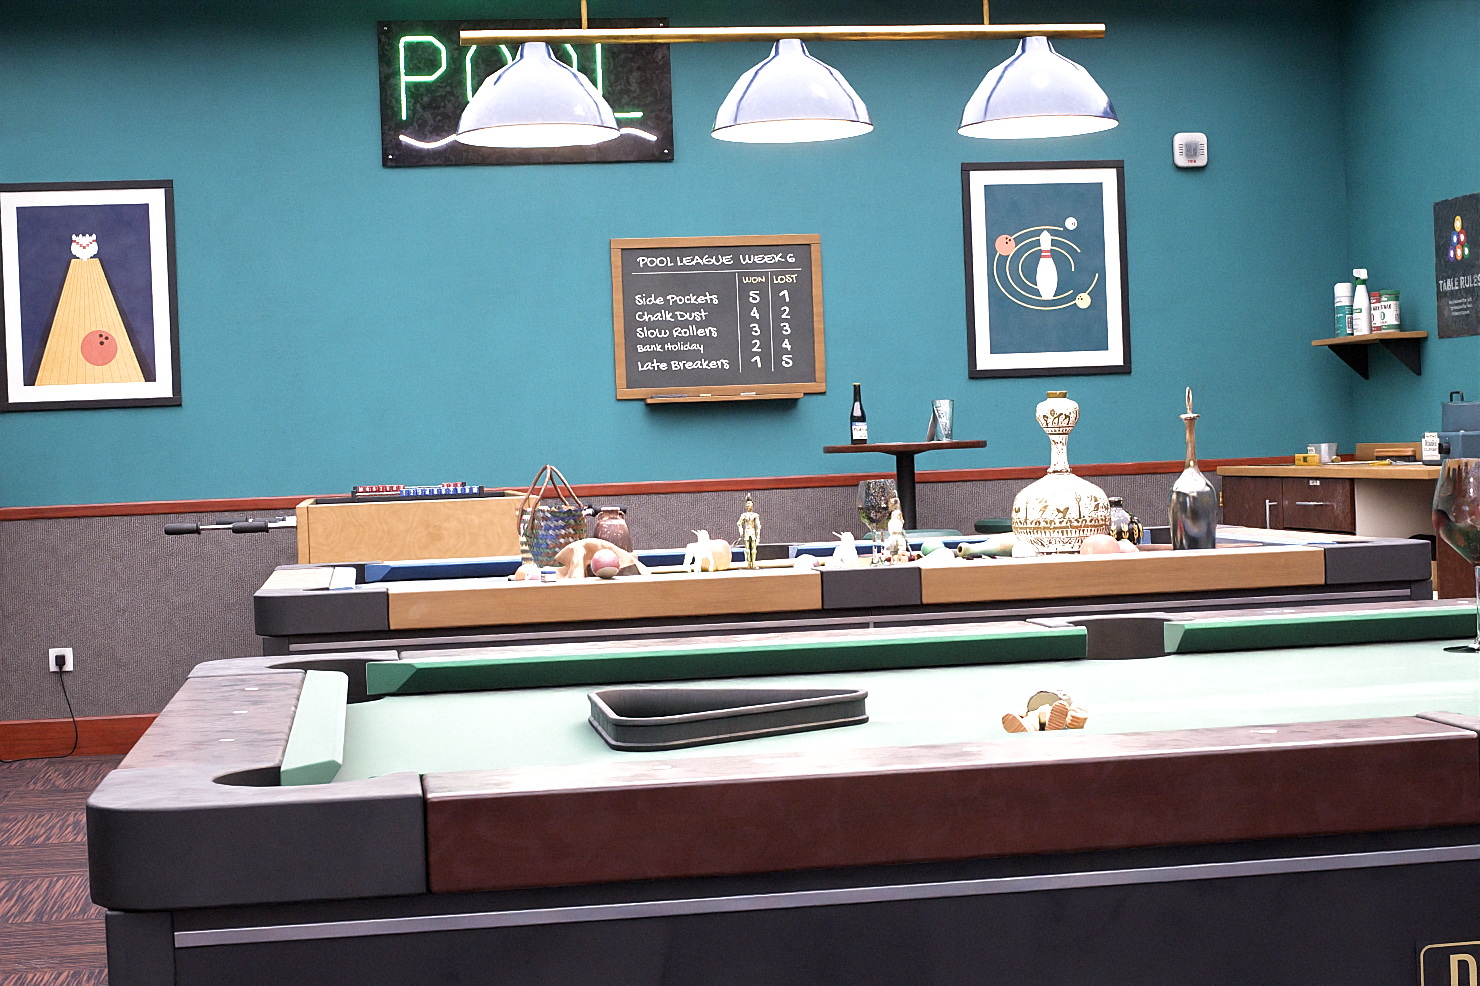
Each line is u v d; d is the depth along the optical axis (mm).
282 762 2037
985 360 9408
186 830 1753
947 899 1862
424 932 1801
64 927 5564
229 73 8955
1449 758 1902
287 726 2281
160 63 8915
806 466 9314
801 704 2436
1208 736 1944
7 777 8353
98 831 1772
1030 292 9431
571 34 5239
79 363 8882
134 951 1765
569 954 1818
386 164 9035
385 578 5724
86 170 8881
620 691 2627
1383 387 9355
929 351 9381
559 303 9157
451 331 9097
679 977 1831
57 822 7239
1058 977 1877
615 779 1825
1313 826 1886
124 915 1763
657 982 1828
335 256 9026
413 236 9069
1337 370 9638
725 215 9249
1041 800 1851
